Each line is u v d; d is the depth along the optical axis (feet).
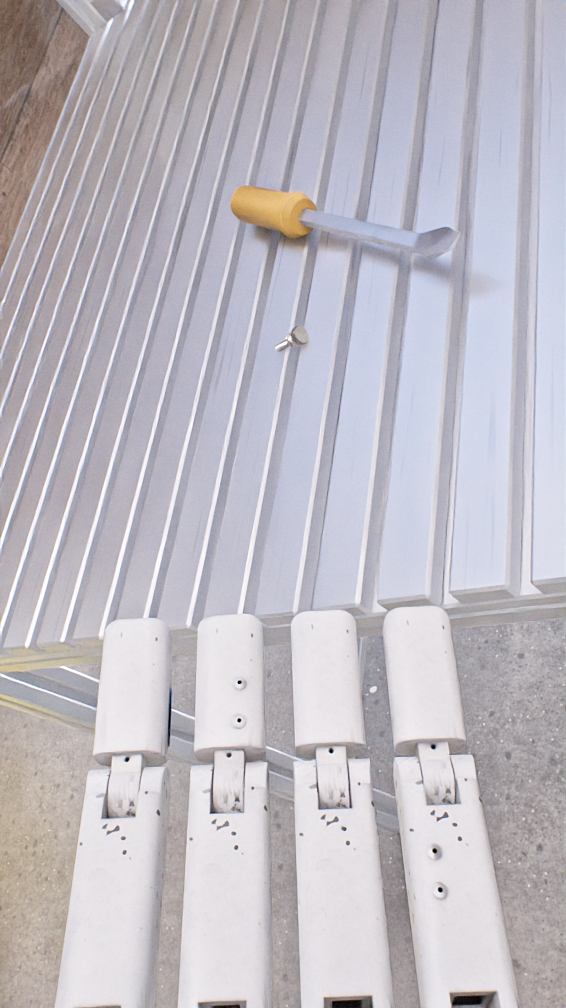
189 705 5.038
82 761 5.419
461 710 0.539
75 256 2.331
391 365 1.347
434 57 1.637
